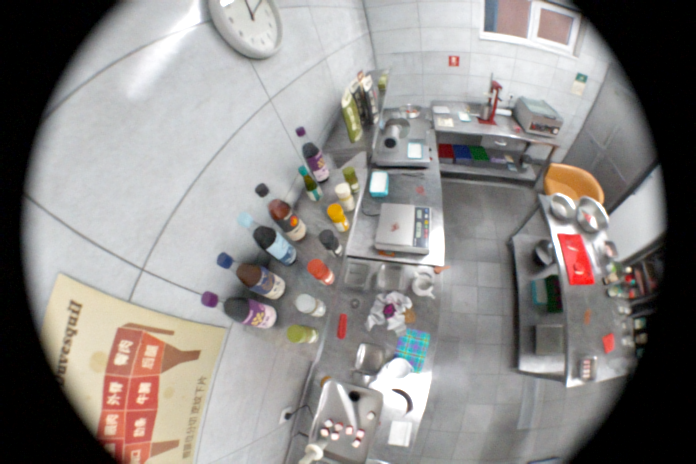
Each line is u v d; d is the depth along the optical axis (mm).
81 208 137
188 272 348
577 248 832
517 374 1124
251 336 542
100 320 155
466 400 1175
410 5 1175
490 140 1754
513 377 1124
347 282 1191
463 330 1537
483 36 1205
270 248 474
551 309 1119
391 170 1698
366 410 595
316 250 602
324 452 500
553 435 598
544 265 1324
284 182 666
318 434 566
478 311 1581
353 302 1166
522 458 611
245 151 476
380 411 549
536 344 1035
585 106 1103
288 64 558
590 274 708
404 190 1538
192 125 313
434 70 1771
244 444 428
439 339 1565
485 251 1866
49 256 86
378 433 714
